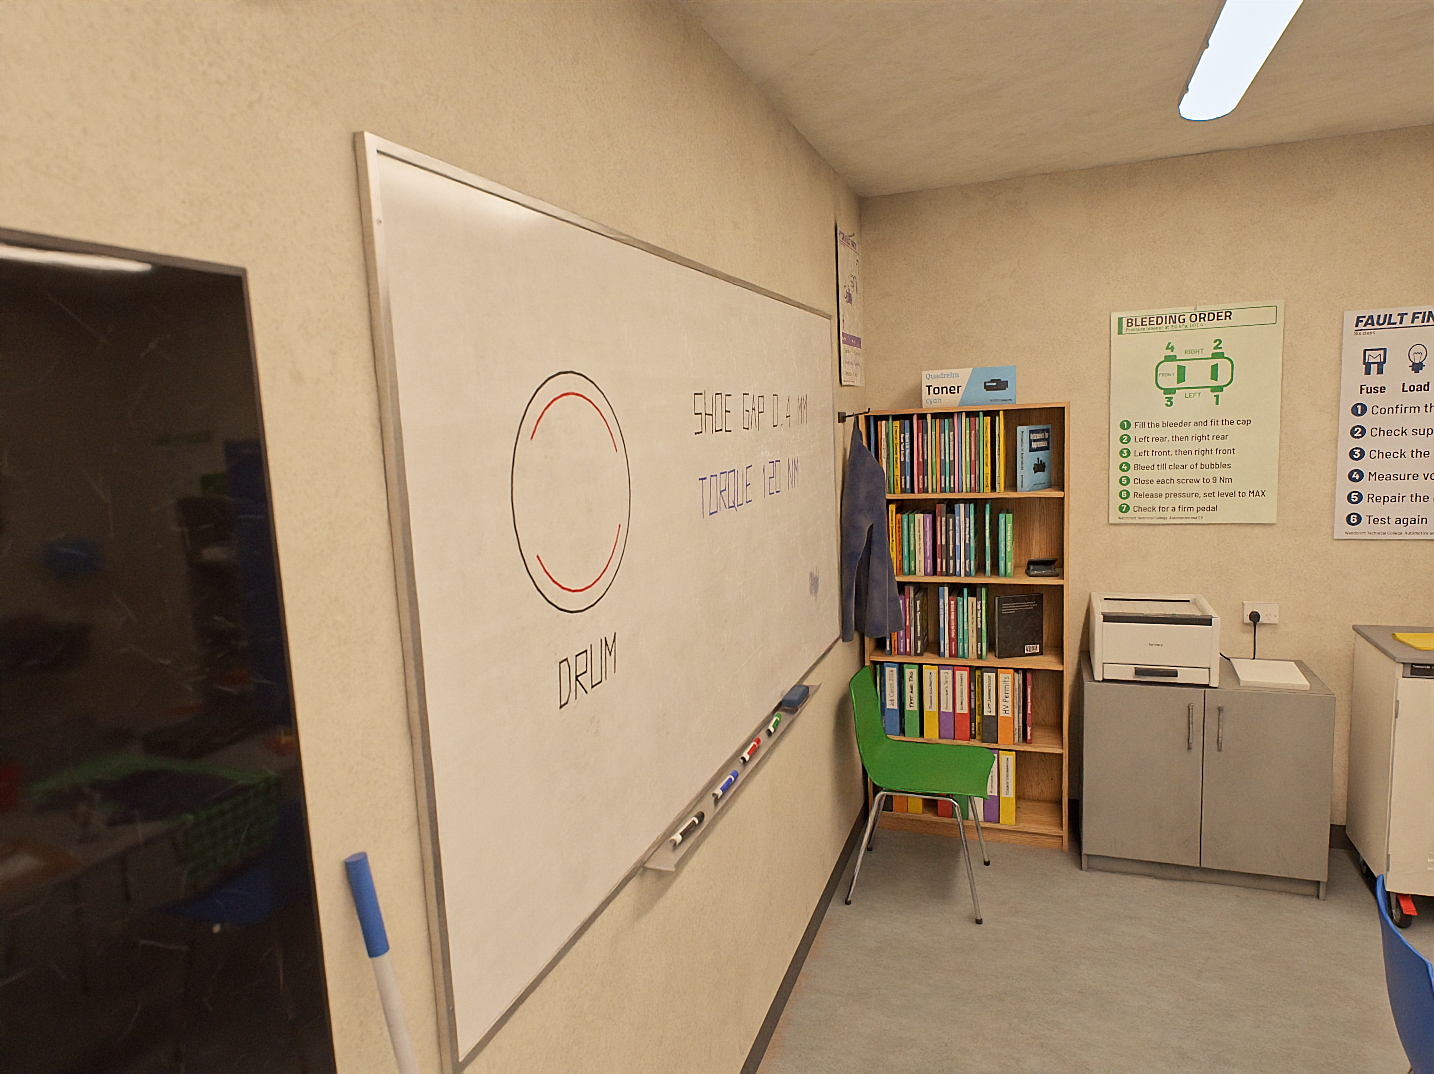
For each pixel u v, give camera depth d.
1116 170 3.492
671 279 1.882
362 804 1.057
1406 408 3.266
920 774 3.360
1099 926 3.108
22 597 0.633
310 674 0.982
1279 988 2.742
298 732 0.867
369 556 1.066
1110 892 3.319
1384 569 3.371
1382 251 3.237
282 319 0.944
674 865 1.722
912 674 3.750
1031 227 3.624
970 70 2.432
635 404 1.719
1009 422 3.739
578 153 1.537
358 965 1.051
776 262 2.656
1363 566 3.393
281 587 0.848
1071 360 3.642
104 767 0.688
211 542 0.776
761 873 2.534
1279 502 3.459
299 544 0.967
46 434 0.648
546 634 1.417
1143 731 3.311
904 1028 2.644
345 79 1.028
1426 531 3.297
